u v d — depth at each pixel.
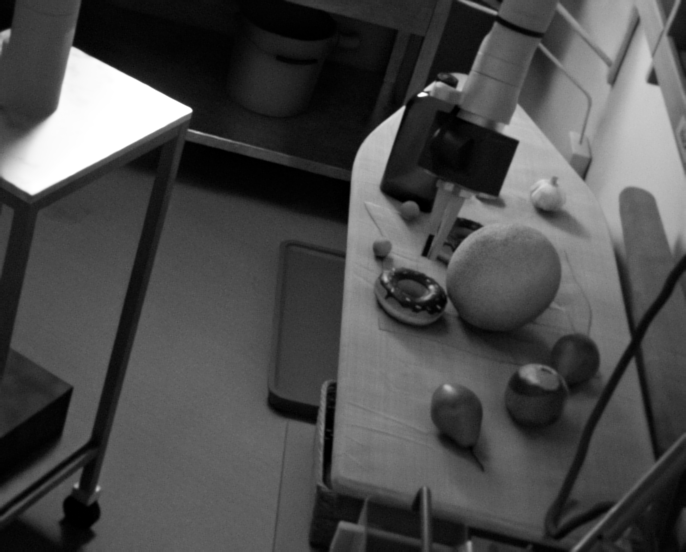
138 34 4.383
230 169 4.304
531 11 2.170
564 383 2.097
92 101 2.582
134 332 2.849
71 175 2.387
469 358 2.212
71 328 3.565
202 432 3.377
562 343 2.202
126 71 4.190
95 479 3.007
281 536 2.707
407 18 3.807
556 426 2.130
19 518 3.045
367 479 1.949
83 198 4.015
